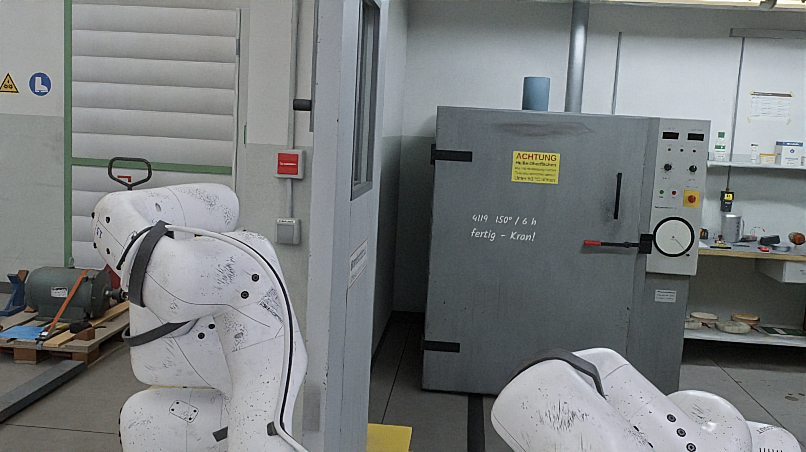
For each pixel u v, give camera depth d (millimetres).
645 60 5800
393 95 5192
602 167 4333
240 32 2432
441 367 4552
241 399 786
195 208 880
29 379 4468
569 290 4432
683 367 5409
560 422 606
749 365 5546
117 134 6164
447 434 3996
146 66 6070
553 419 609
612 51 5813
